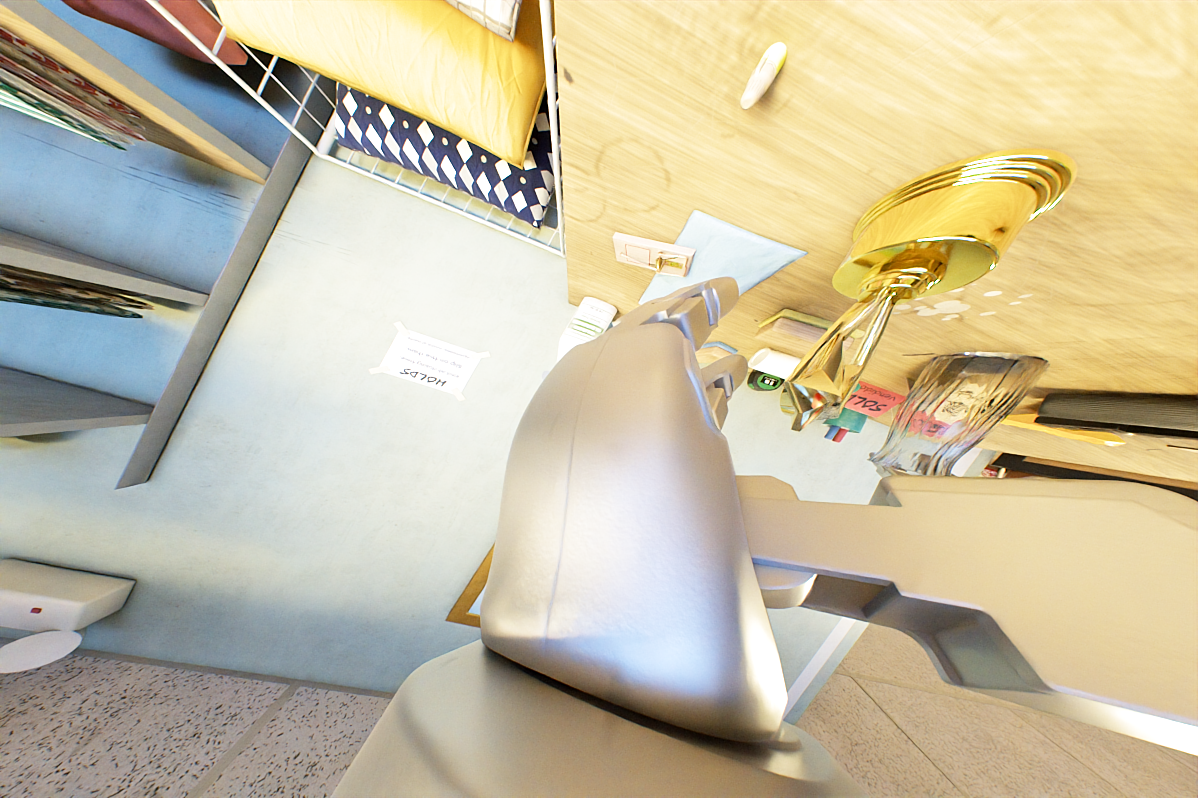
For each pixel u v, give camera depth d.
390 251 0.553
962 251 0.137
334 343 0.566
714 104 0.147
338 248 0.542
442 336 0.587
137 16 0.373
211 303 0.502
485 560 0.645
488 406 0.619
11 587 0.513
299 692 0.643
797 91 0.131
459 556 0.663
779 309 0.332
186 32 0.327
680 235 0.258
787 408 0.171
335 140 0.517
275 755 0.546
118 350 0.526
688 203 0.219
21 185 0.476
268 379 0.562
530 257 0.584
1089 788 1.123
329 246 0.540
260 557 0.611
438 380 0.598
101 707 0.534
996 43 0.100
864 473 0.758
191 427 0.559
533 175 0.459
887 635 1.783
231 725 0.565
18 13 0.265
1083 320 0.204
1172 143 0.109
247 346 0.549
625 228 0.277
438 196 0.548
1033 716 1.462
